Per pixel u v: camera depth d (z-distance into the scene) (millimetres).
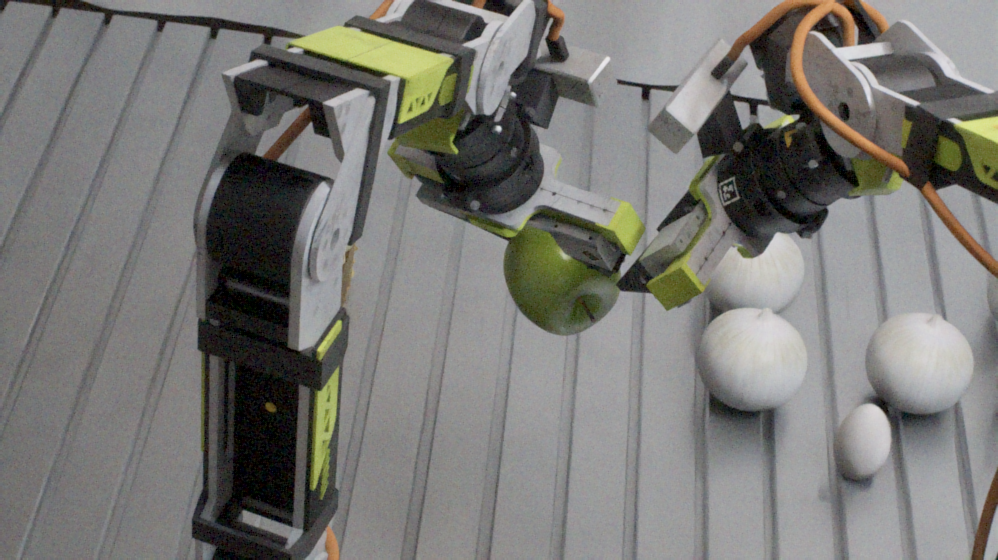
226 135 1127
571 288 1520
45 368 1690
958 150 1228
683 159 2046
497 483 1648
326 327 1175
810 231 1428
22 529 1543
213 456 1236
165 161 1962
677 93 1395
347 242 1149
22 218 1848
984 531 1249
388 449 1663
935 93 1294
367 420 1688
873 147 1272
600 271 1507
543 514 1625
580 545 1602
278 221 1104
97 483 1592
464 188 1446
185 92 2037
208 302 1146
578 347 1796
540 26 1390
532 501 1635
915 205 2031
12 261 1795
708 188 1429
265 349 1172
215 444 1230
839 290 1905
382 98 1128
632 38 2124
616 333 1816
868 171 1358
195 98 2030
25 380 1675
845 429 1678
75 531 1548
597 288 1532
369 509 1606
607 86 1454
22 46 2070
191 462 1624
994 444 1756
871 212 2035
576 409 1729
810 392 1783
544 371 1763
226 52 2103
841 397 1782
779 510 1660
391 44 1232
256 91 1104
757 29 1388
